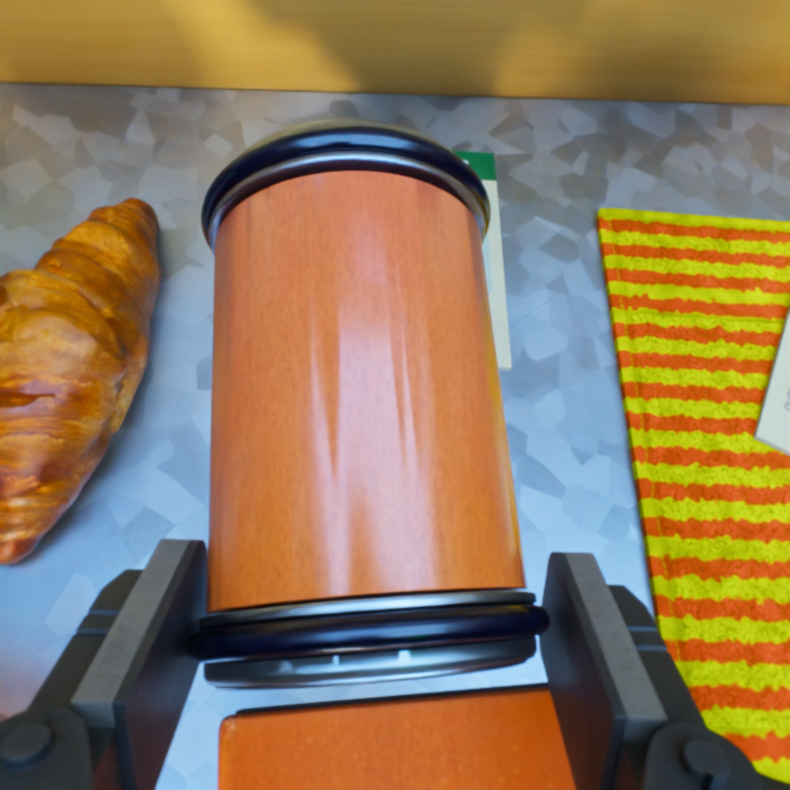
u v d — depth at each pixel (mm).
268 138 122
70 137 333
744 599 261
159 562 108
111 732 83
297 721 114
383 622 88
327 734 114
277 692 235
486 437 110
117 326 249
